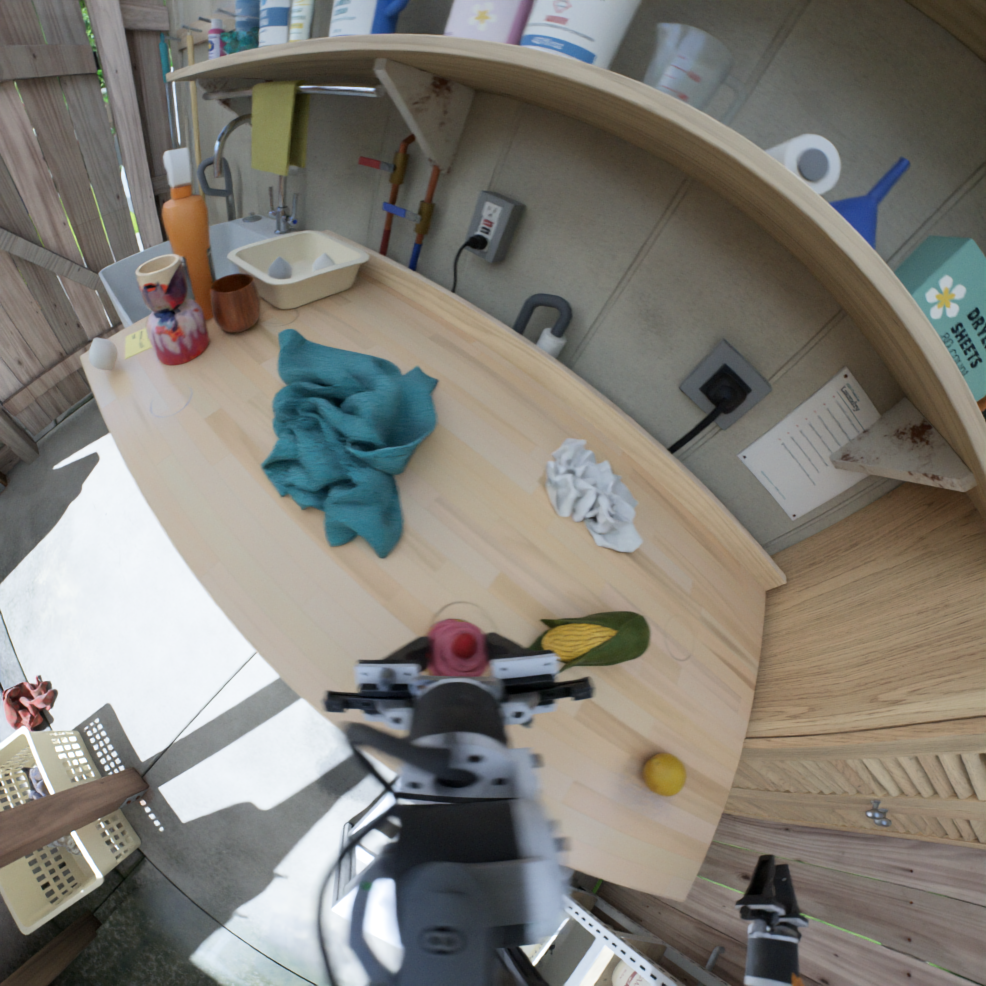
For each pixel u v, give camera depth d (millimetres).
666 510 511
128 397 317
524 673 196
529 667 196
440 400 471
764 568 488
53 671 585
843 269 147
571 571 396
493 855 66
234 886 507
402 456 330
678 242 361
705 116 117
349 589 311
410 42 154
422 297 580
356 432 315
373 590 318
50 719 501
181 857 492
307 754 845
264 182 668
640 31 151
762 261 299
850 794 232
